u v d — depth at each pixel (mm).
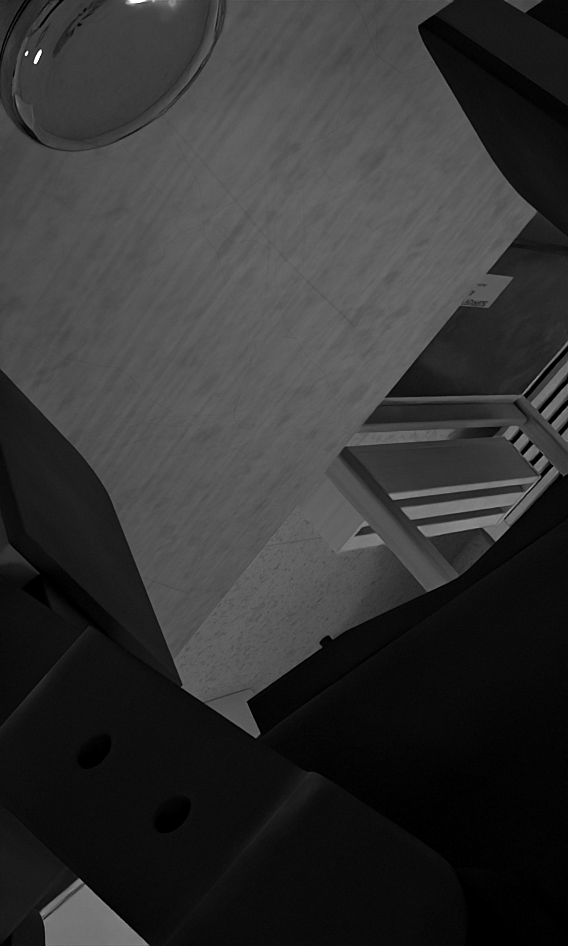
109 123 220
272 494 431
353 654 92
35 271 273
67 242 272
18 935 121
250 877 72
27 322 284
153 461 367
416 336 408
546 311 1555
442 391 1549
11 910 118
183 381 344
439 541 3716
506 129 134
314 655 94
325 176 312
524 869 75
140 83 216
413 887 67
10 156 242
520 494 1679
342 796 72
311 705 90
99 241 279
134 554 402
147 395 338
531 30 124
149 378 333
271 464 414
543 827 76
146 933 77
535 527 90
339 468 1336
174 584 437
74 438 332
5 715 103
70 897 317
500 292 1438
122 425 342
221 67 259
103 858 82
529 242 1298
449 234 371
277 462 416
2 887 117
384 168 324
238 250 314
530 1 305
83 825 84
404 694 86
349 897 68
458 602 89
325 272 346
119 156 261
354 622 3794
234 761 81
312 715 89
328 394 402
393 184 333
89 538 136
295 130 290
